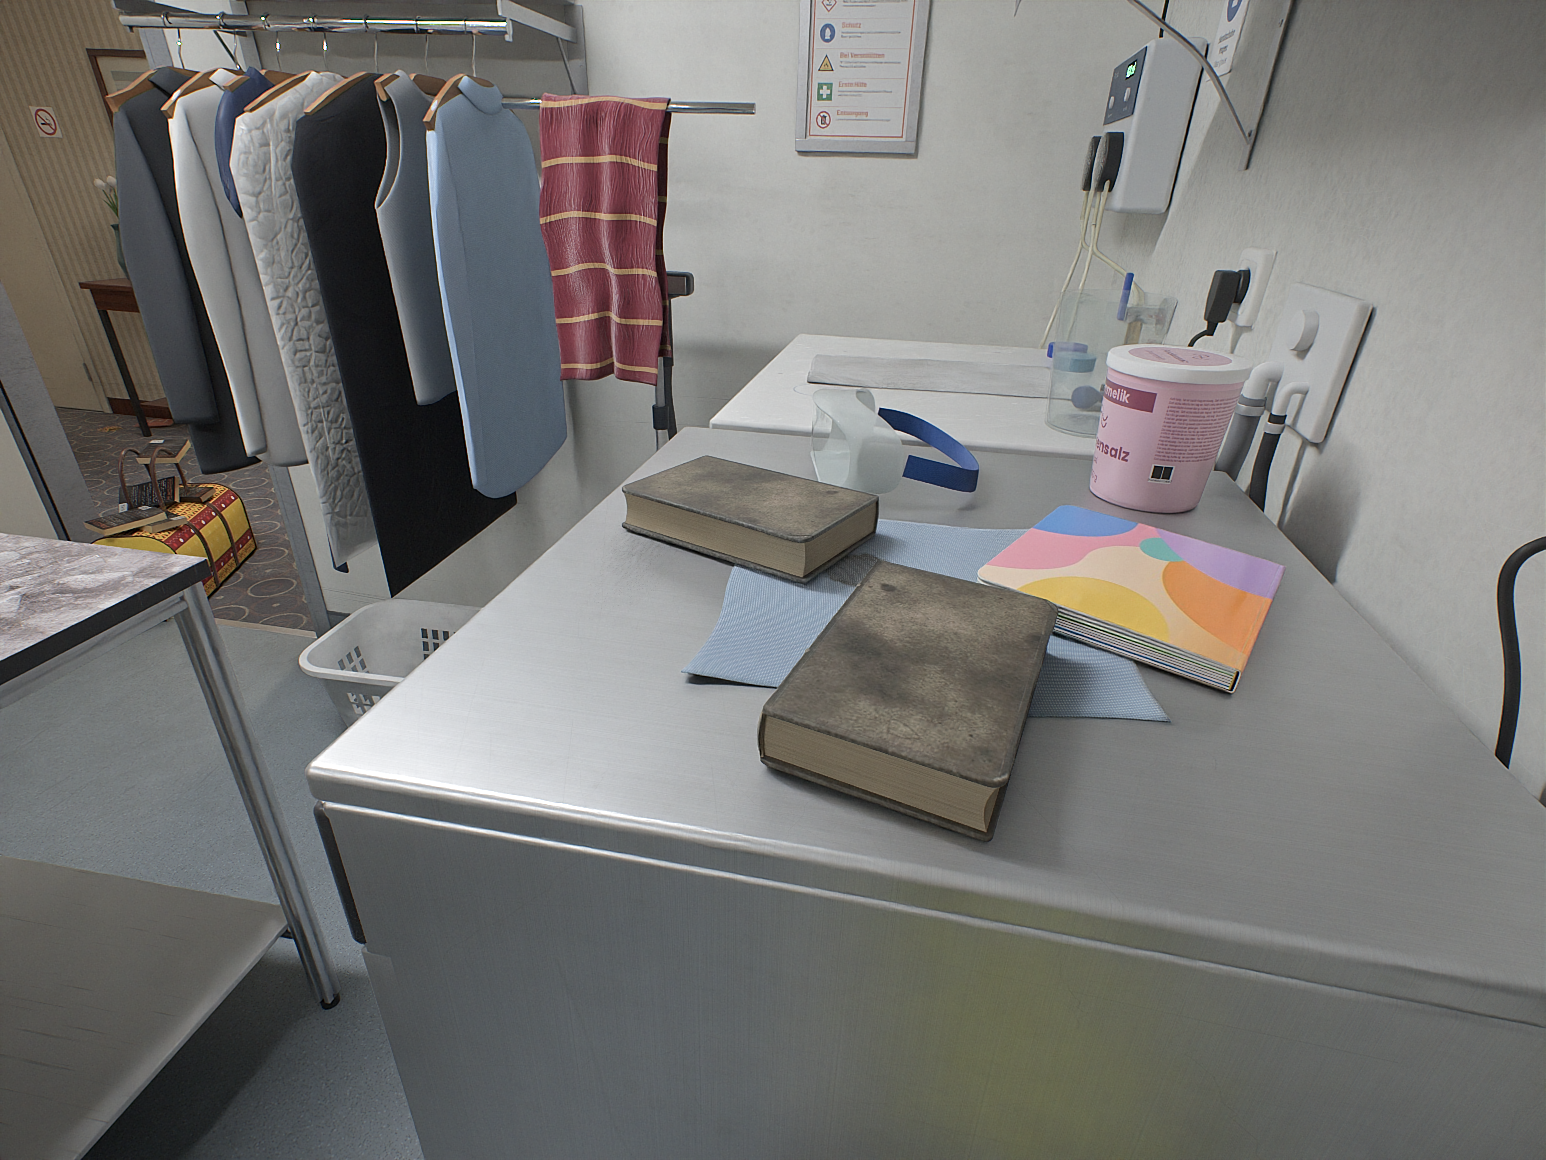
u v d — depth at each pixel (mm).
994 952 332
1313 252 784
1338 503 679
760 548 556
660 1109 437
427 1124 496
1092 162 1452
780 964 363
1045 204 1651
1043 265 1702
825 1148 421
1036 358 1286
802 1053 389
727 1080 412
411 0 1687
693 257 1839
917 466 669
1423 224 611
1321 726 420
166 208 1565
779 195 1743
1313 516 718
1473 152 565
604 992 399
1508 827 358
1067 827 348
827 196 1725
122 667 2440
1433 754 402
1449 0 619
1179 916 308
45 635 903
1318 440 710
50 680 918
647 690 431
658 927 369
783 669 451
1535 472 471
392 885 394
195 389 1642
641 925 370
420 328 1536
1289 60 906
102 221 4245
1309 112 835
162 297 1565
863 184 1701
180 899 1414
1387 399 627
